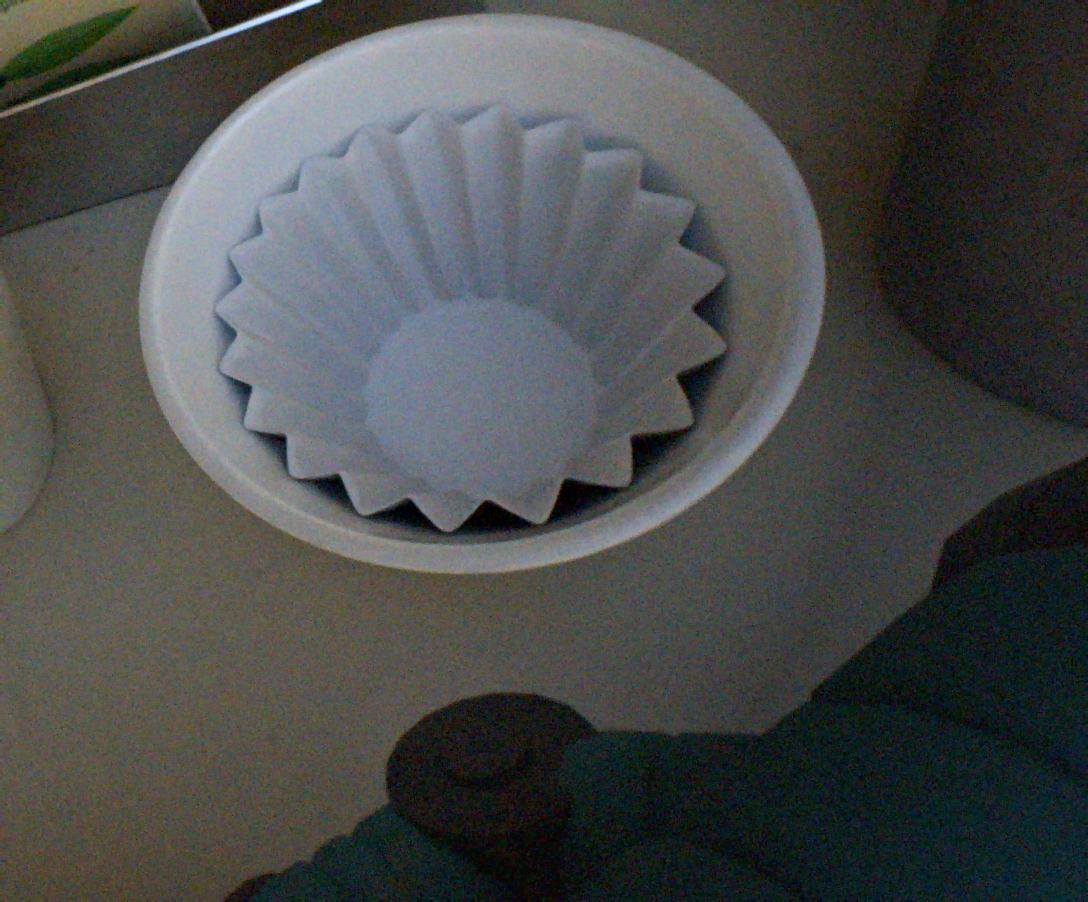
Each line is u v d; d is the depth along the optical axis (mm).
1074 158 120
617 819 51
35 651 232
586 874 51
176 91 255
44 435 246
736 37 227
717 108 144
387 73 187
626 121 163
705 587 173
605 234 178
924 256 161
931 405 171
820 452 175
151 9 251
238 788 194
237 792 193
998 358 159
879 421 174
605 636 177
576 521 131
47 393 272
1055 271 135
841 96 207
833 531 168
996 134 130
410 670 190
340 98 191
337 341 213
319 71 188
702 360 147
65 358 276
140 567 230
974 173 138
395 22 233
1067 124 118
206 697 206
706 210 151
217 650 210
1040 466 159
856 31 213
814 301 123
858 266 188
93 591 233
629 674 172
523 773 57
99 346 272
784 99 213
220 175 192
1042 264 136
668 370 158
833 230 194
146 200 293
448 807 57
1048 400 158
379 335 219
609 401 181
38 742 219
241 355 184
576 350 197
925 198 155
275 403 179
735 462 118
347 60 186
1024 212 133
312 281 202
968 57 131
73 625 230
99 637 225
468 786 58
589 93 167
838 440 175
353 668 195
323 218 199
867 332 182
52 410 268
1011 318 149
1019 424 164
